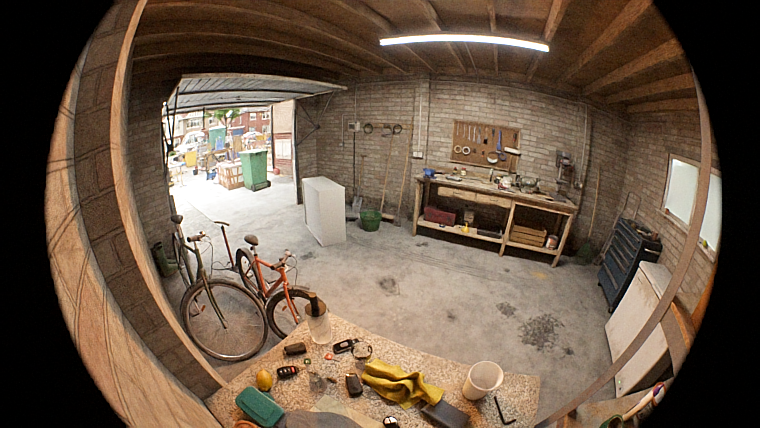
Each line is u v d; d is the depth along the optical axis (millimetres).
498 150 2888
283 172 6971
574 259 2514
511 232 2715
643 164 1356
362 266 2561
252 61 2158
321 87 2966
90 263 86
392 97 3411
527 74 2196
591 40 781
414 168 3509
